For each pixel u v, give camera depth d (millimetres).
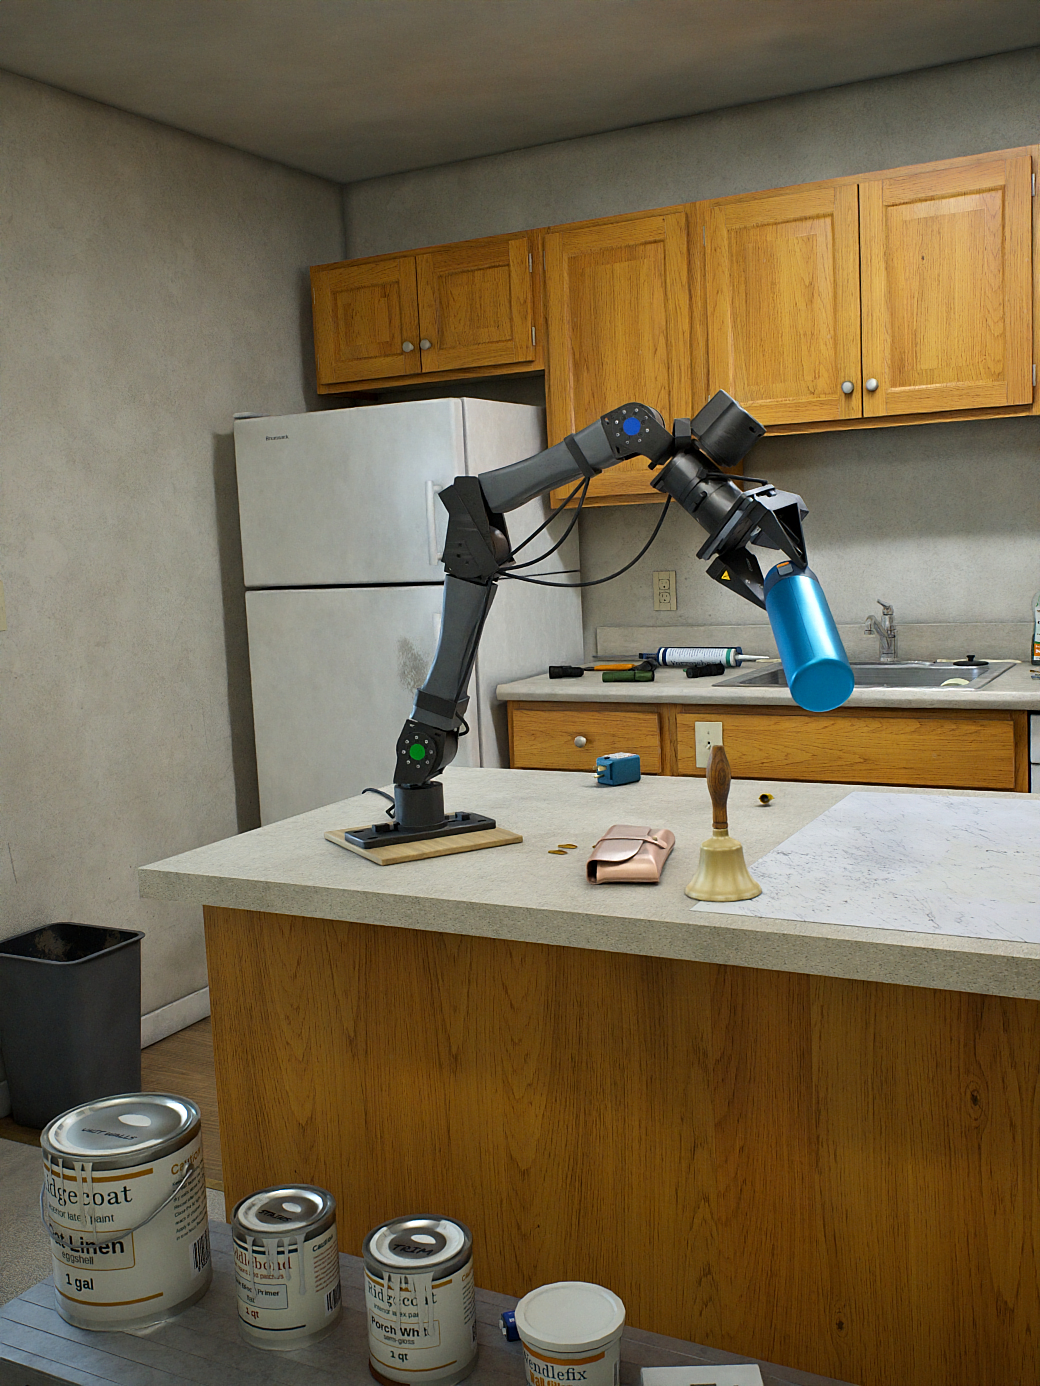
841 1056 1400
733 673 3611
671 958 1478
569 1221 1581
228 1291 1495
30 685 3289
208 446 3834
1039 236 3143
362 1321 1427
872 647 3725
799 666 1392
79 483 3417
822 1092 1414
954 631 3617
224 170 3879
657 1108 1508
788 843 1679
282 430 3687
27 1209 2762
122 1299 1427
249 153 3970
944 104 3490
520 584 3756
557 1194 1585
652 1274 1537
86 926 3290
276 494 3722
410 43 3149
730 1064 1460
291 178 4146
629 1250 1548
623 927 1400
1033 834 1665
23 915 3278
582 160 3975
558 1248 1593
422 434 3480
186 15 2921
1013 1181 1331
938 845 1633
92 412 3452
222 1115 1822
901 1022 1365
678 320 3557
